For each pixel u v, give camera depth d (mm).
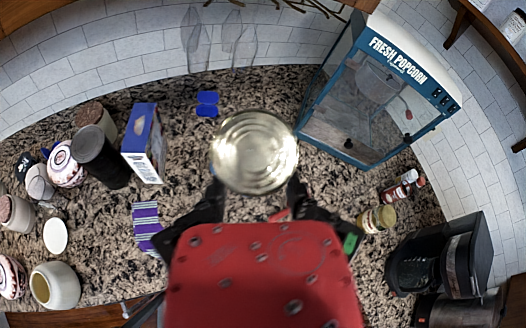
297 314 62
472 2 247
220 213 156
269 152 163
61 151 354
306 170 682
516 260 278
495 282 359
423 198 779
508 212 362
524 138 278
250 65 711
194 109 667
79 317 628
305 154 713
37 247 269
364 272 557
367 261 580
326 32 685
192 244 95
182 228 124
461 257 305
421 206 788
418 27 563
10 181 284
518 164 318
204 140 623
